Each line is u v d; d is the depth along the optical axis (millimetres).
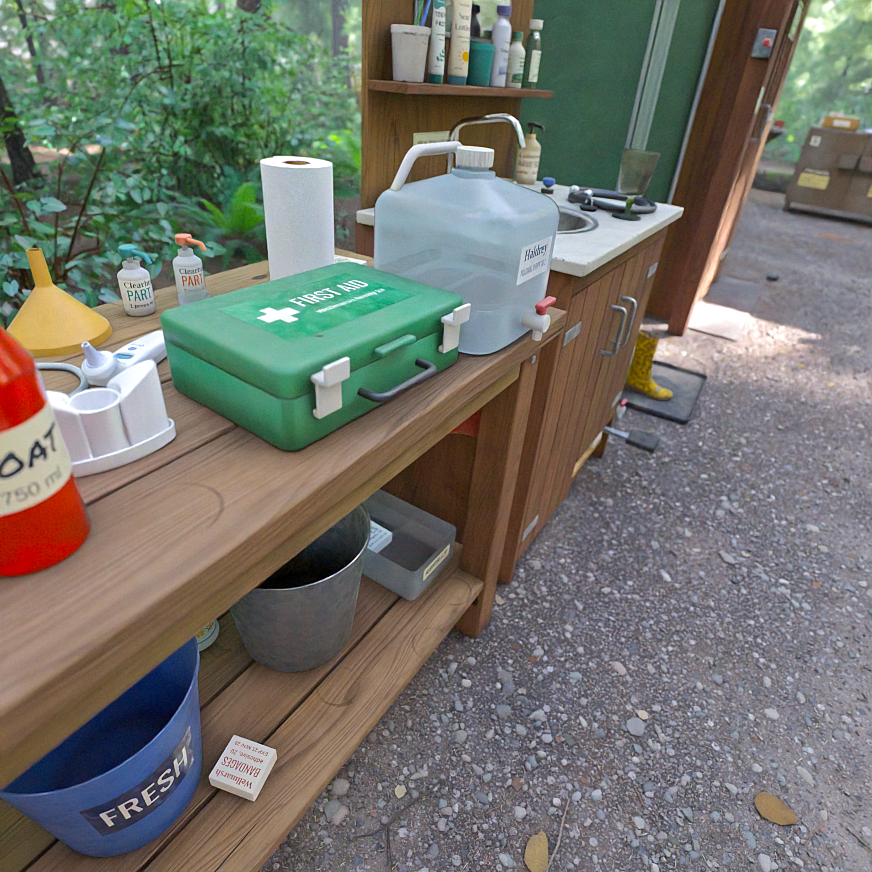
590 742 1154
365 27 1066
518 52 1414
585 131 2009
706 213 2746
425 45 1090
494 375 787
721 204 2694
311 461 553
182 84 4559
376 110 1162
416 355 668
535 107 2069
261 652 984
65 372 664
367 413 635
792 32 2875
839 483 2006
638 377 2432
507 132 1641
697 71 2548
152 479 512
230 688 980
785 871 973
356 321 616
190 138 4852
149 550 440
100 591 403
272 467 540
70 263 2486
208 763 871
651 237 1464
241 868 759
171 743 694
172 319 589
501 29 1323
